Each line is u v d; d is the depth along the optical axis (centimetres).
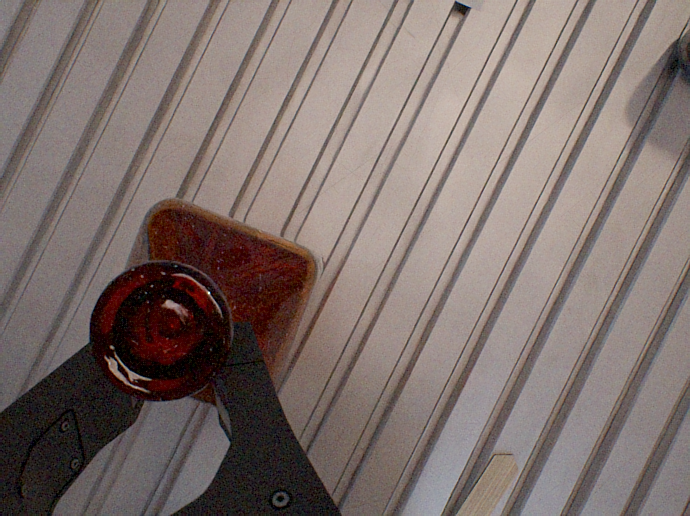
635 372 37.5
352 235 37.0
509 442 36.2
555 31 35.9
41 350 35.8
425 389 36.0
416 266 35.9
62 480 16.4
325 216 35.8
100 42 35.3
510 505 37.5
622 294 36.7
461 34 35.8
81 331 35.6
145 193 35.5
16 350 35.5
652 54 36.0
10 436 15.1
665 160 36.1
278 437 15.1
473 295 36.0
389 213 35.8
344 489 37.2
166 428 35.8
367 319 37.1
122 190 36.0
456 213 35.9
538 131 36.0
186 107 35.5
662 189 36.2
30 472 14.8
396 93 35.8
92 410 17.2
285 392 35.9
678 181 36.8
